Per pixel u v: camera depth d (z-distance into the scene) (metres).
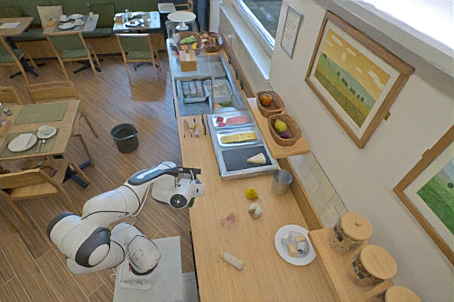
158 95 3.917
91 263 0.734
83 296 1.990
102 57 4.731
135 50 3.711
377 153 0.901
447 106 0.648
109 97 3.852
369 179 0.957
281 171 1.608
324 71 1.130
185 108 2.500
